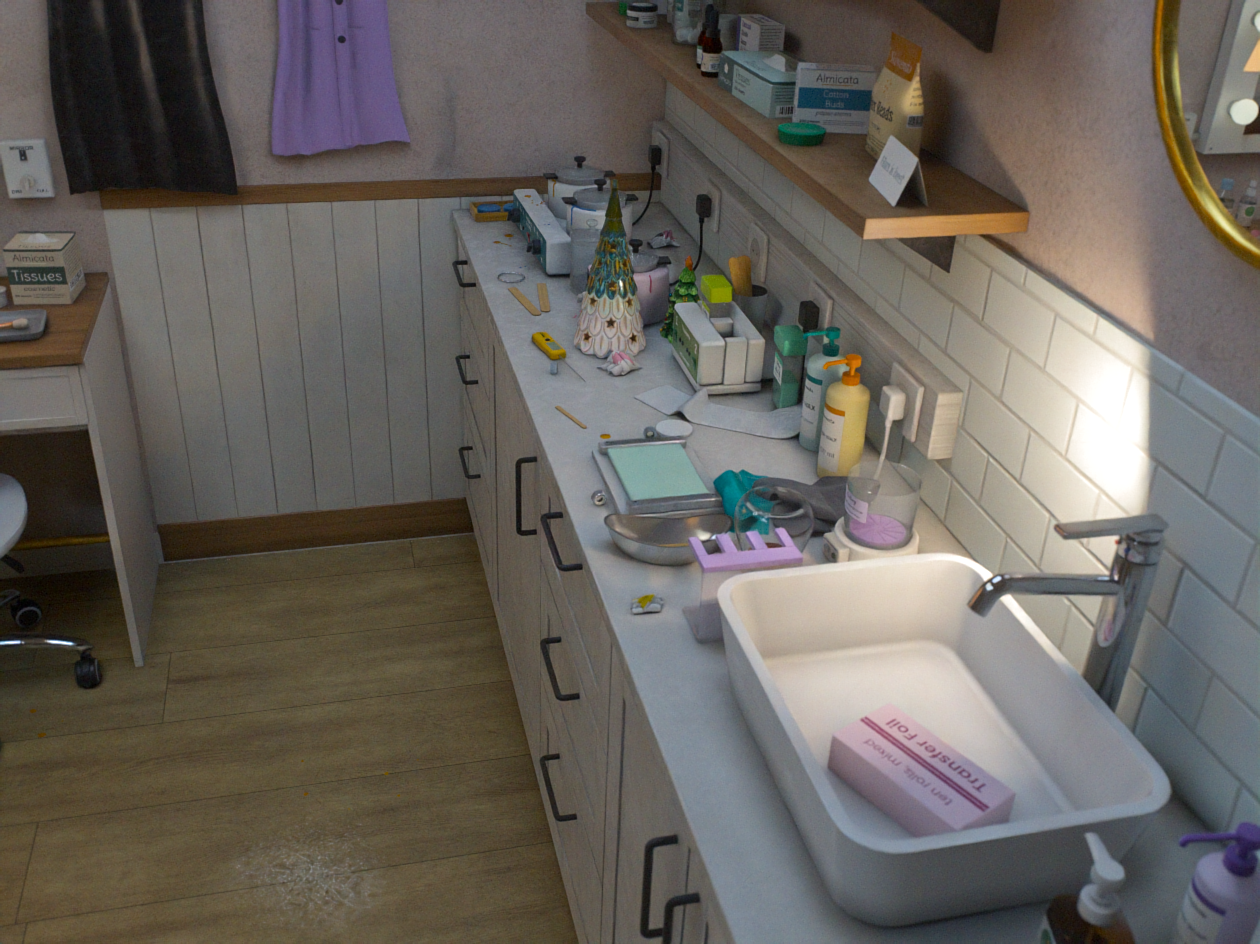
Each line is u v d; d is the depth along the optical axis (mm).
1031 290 1451
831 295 1933
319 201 2811
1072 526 1178
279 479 3124
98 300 2635
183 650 2852
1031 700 1290
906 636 1442
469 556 3237
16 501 2544
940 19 1479
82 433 2949
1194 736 1235
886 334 1786
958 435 1652
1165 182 1220
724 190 2397
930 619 1440
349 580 3121
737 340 2003
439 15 2686
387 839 2371
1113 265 1312
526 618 2339
